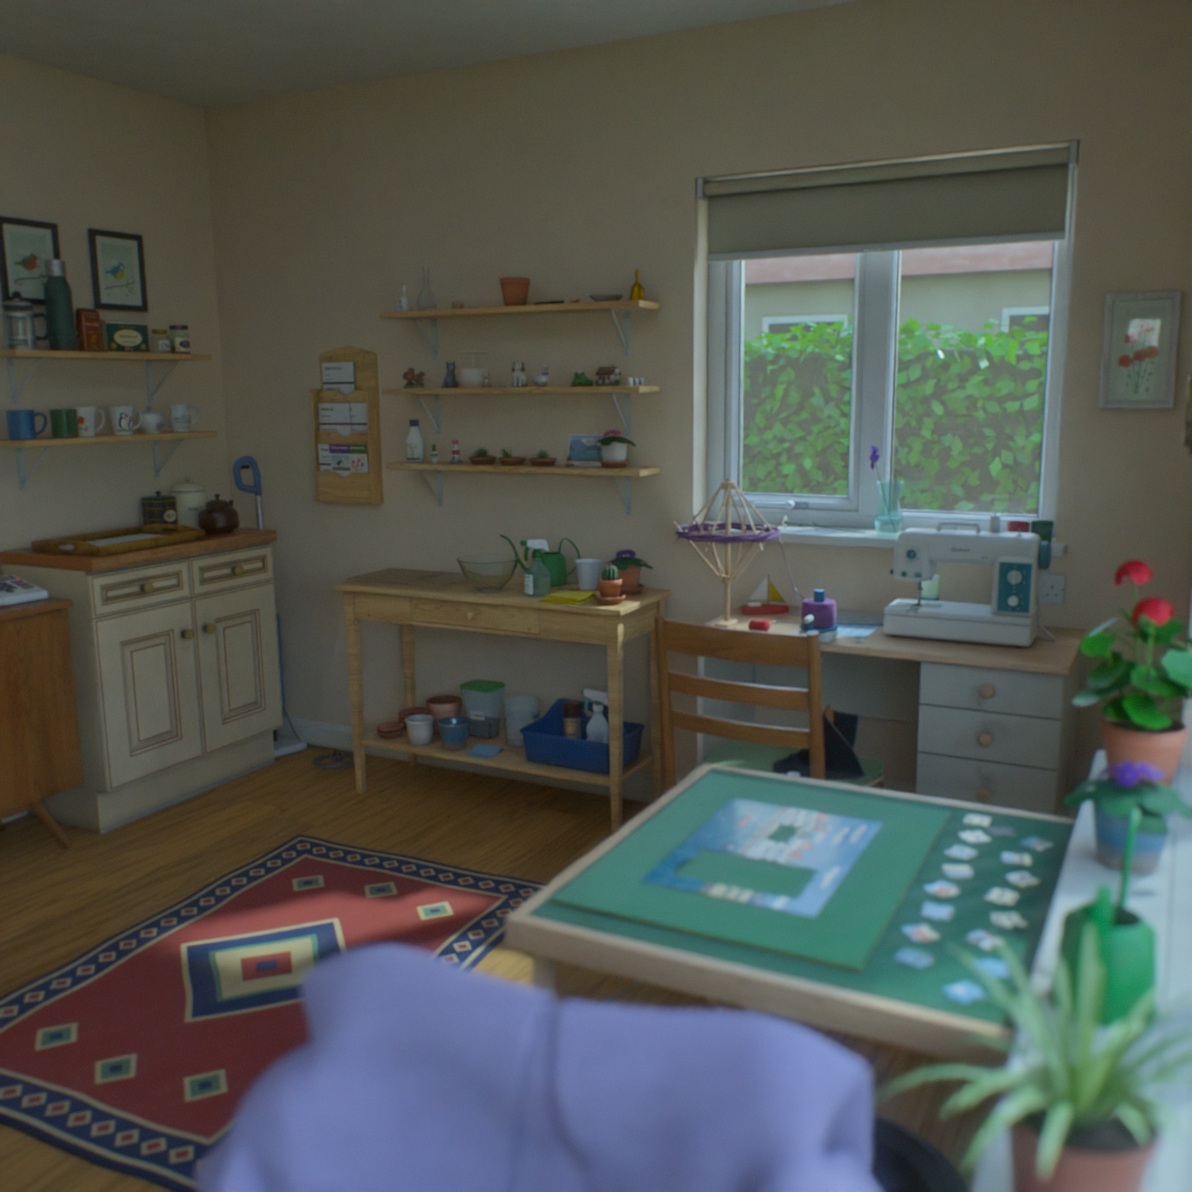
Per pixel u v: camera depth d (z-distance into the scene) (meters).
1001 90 3.070
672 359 3.635
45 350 3.829
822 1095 0.864
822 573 3.524
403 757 4.413
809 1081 0.862
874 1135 1.995
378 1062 0.986
